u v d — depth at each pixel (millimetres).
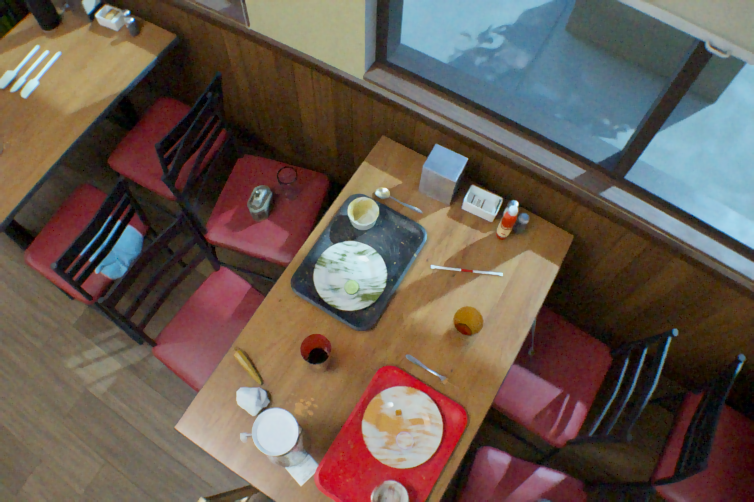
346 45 1809
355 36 1748
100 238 1852
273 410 1337
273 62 2120
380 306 1701
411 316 1705
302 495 1488
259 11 1909
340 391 1610
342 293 1725
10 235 2341
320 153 2516
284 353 1657
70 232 2116
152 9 2283
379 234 1818
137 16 2406
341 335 1681
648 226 1676
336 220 1824
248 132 2753
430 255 1790
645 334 2179
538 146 1751
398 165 1932
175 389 2341
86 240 1759
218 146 2305
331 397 1603
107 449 2228
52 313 2481
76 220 2138
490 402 1594
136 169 2240
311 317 1705
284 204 2162
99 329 2451
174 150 1992
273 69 2161
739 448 1758
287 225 2125
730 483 1710
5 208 1871
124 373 2367
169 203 2724
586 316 2338
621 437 1471
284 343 1670
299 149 2595
